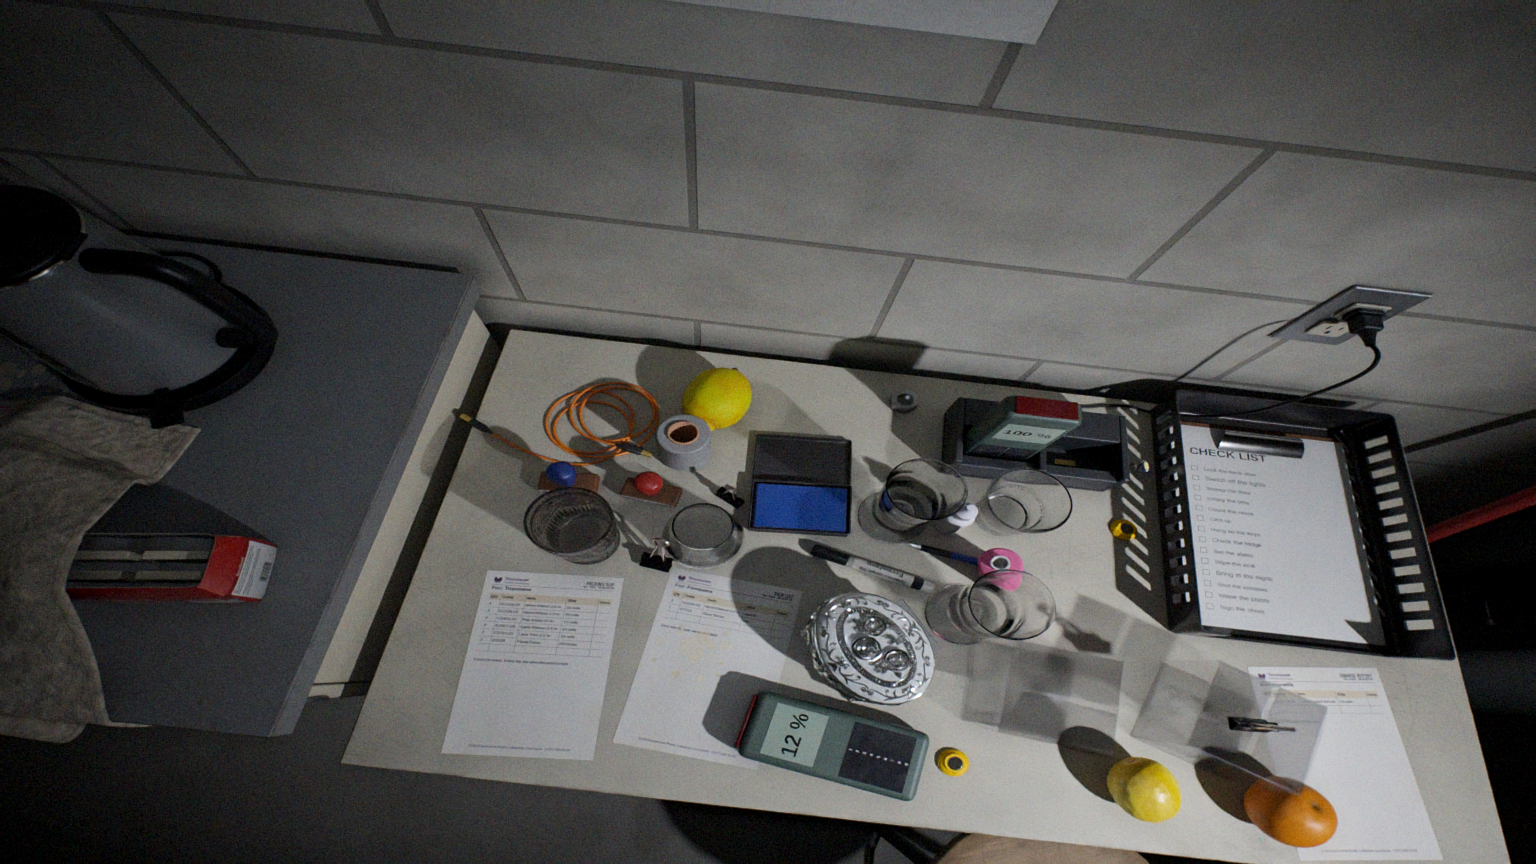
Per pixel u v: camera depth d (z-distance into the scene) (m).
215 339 0.691
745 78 0.525
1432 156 0.526
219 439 0.709
